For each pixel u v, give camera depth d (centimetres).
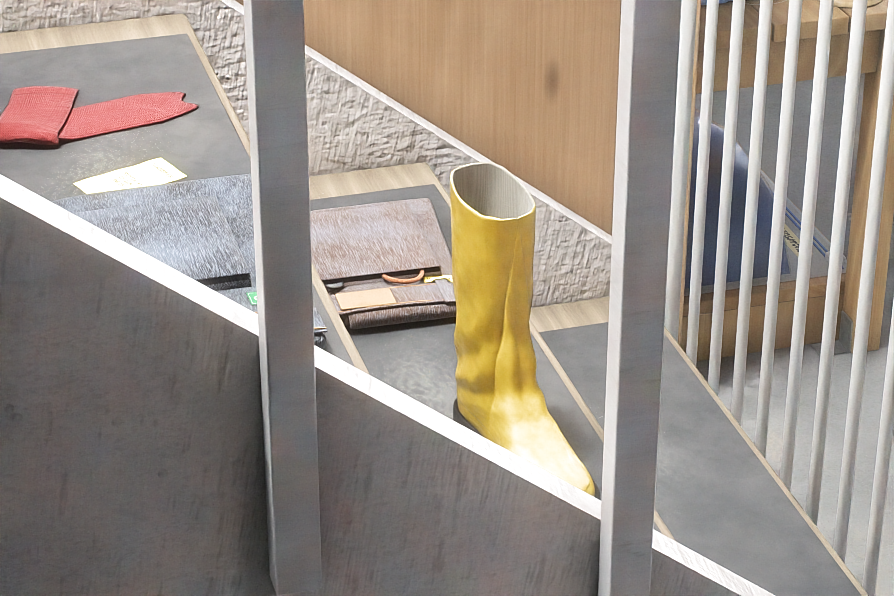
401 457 155.3
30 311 142.1
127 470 149.6
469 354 189.8
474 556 161.1
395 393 156.4
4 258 139.9
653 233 149.4
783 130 221.4
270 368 146.0
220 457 151.2
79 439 147.5
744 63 262.8
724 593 169.4
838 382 280.3
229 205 184.6
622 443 156.8
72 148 199.8
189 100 208.7
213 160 197.7
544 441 186.9
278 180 139.8
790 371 227.6
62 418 146.4
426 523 158.5
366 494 155.9
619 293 151.4
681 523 218.8
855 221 279.8
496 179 187.6
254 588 157.0
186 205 182.3
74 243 140.8
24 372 144.0
